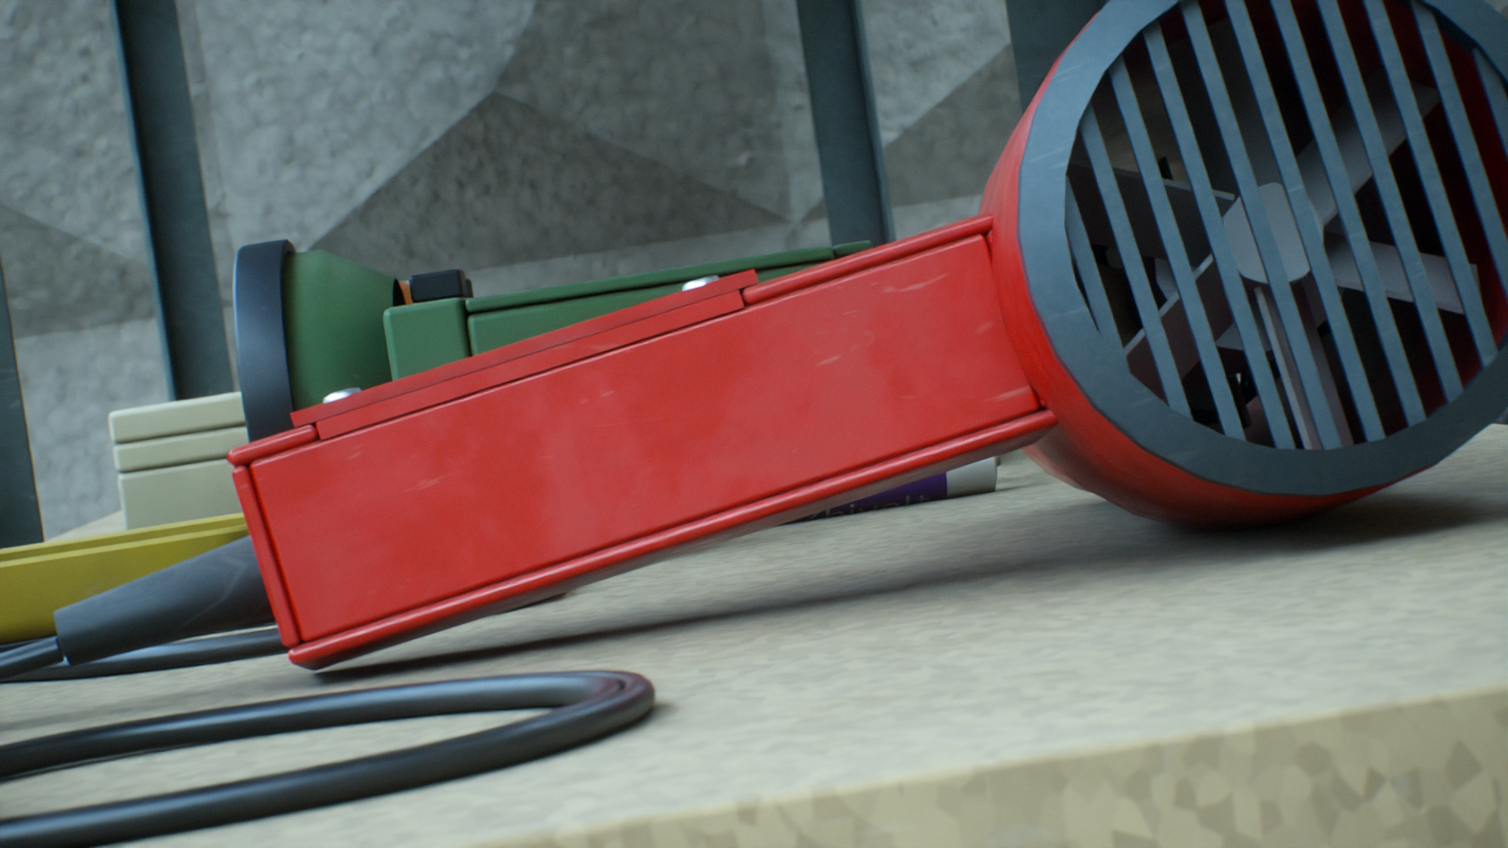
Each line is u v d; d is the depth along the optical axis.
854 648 0.541
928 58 2.386
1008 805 0.394
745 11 2.398
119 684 0.686
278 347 1.003
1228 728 0.395
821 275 0.616
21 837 0.434
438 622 0.616
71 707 0.649
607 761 0.446
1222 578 0.565
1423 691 0.397
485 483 0.612
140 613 0.623
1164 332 0.579
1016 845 0.394
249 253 1.024
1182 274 0.579
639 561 0.625
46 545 0.934
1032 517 0.767
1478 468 0.716
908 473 0.618
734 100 2.395
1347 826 0.395
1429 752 0.395
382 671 0.626
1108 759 0.394
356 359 1.009
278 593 0.610
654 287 0.994
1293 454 0.576
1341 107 0.670
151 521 1.383
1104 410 0.578
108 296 2.380
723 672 0.535
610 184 2.385
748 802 0.393
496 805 0.419
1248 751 0.395
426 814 0.420
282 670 0.661
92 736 0.539
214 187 2.386
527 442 0.613
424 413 0.613
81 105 2.368
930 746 0.413
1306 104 0.582
